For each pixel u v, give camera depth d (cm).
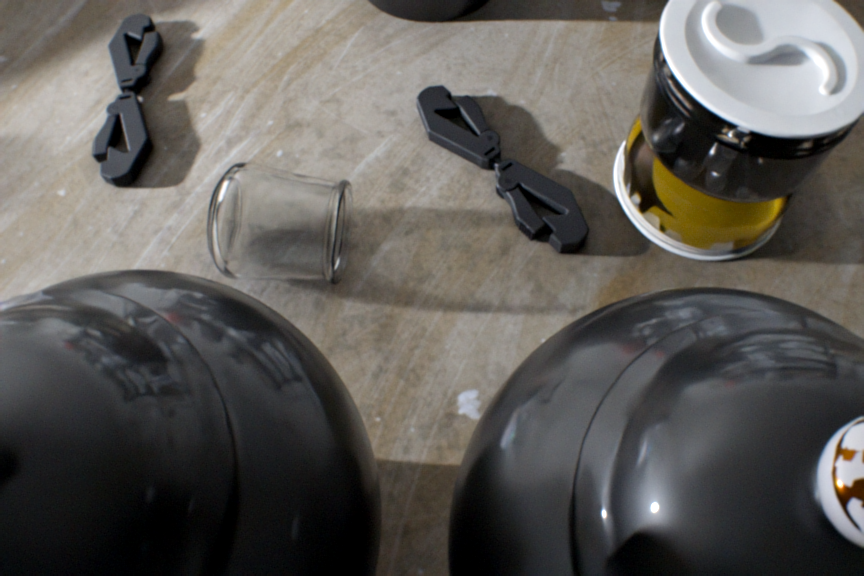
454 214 45.8
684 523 15.6
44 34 54.0
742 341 18.3
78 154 48.6
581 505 17.9
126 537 16.1
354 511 22.2
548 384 22.4
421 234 45.2
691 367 18.1
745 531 14.9
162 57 52.4
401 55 51.8
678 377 18.1
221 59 52.1
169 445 17.6
